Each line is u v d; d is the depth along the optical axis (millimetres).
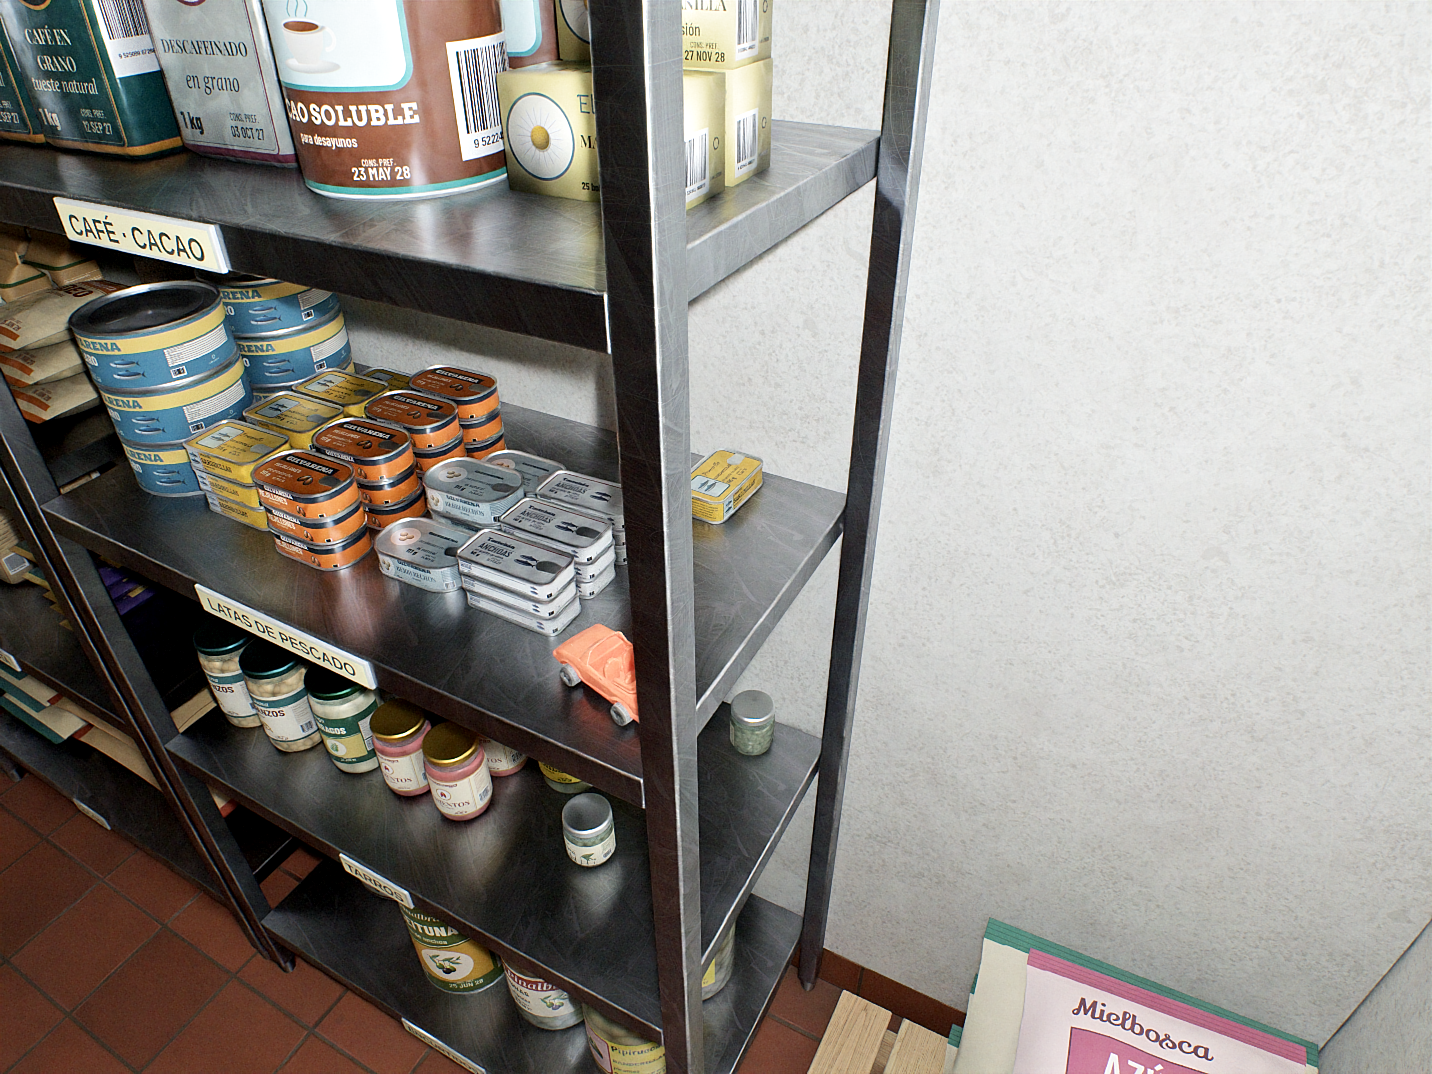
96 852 1782
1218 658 896
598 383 1100
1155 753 993
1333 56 610
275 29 558
